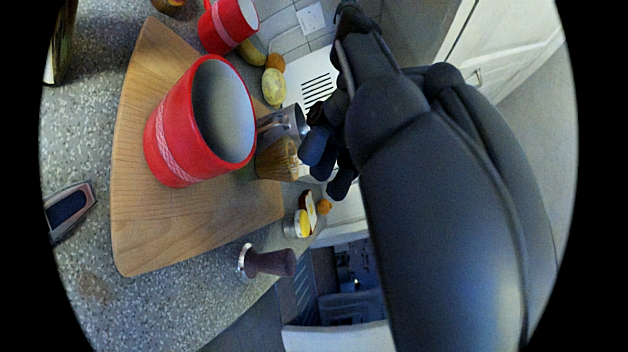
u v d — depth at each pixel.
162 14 0.136
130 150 0.084
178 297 0.103
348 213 0.840
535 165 0.309
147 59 0.106
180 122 0.077
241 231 0.207
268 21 0.433
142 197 0.089
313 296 2.436
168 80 0.133
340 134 0.078
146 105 0.104
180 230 0.119
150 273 0.085
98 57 0.059
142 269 0.070
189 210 0.136
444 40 0.187
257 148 0.282
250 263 0.203
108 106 0.073
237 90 0.143
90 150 0.054
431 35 0.251
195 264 0.138
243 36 0.232
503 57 0.208
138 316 0.057
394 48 0.459
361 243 4.818
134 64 0.091
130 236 0.069
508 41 0.159
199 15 0.212
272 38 0.491
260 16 0.411
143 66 0.101
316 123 0.068
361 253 4.740
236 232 0.197
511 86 0.368
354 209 0.834
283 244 0.354
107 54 0.069
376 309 2.197
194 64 0.083
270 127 0.210
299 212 0.380
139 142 0.094
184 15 0.177
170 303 0.092
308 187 0.669
